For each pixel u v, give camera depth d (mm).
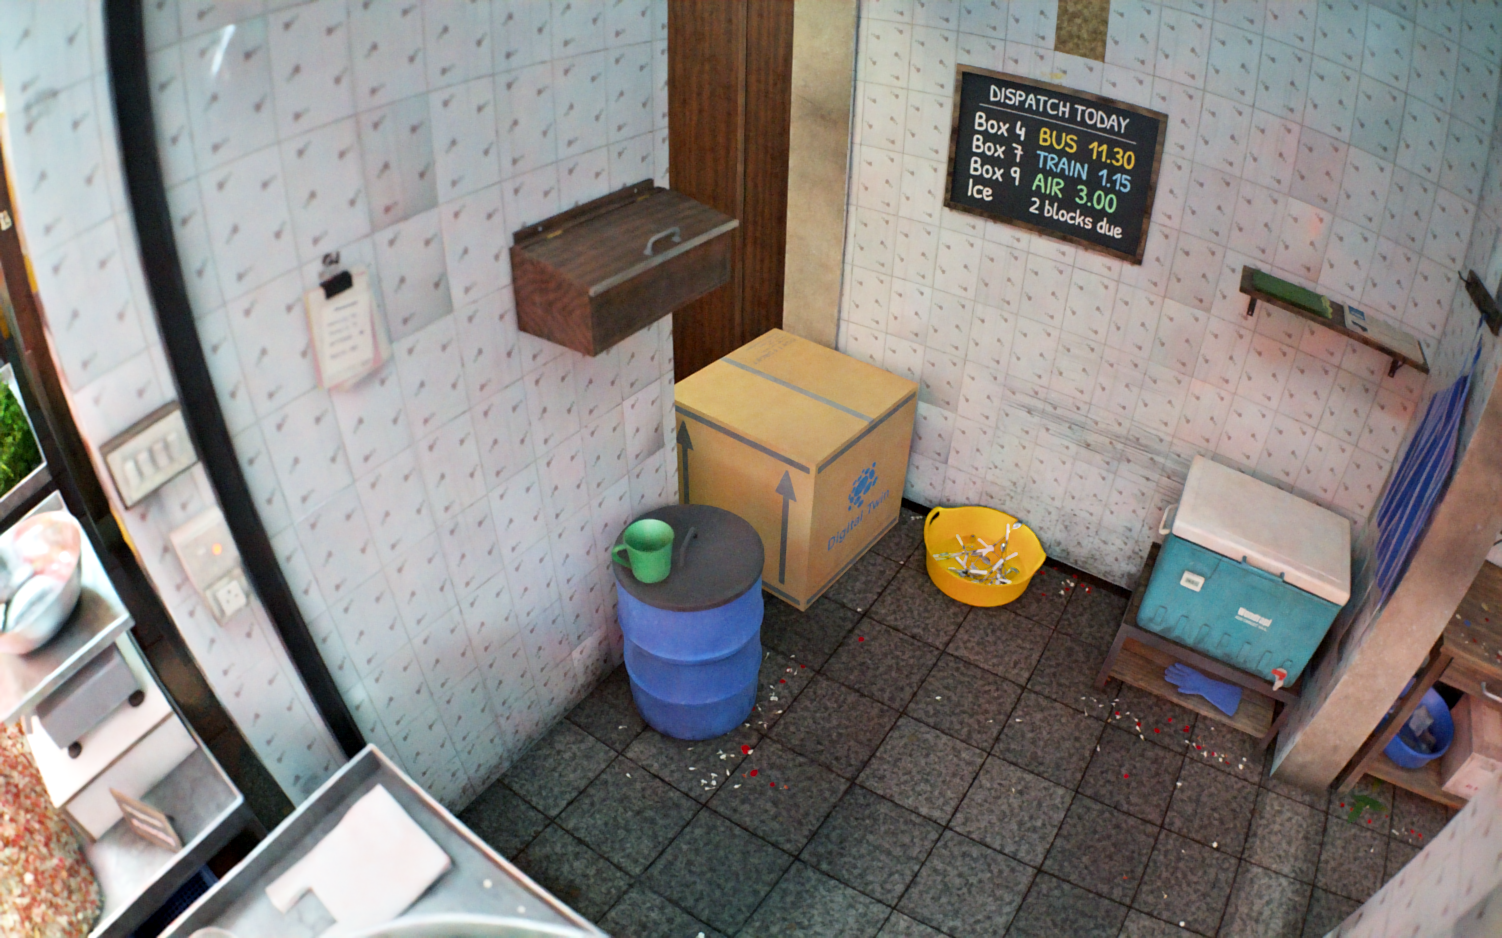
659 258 1635
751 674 2291
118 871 985
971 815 2140
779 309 3167
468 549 1813
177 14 791
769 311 3200
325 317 1235
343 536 1480
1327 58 1574
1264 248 1994
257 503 1275
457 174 1407
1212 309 2193
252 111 990
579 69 1545
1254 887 1832
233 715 1334
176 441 1043
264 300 1156
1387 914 910
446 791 2012
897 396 2731
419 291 1443
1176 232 2146
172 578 1145
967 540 3079
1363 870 1787
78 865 930
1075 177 2242
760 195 2943
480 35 1301
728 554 2139
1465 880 708
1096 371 2540
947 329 2795
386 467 1525
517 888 1124
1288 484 2284
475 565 1851
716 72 2757
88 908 883
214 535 1167
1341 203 1768
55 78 660
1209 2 1707
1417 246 1662
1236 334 2180
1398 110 1506
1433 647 1730
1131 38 1911
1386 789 2013
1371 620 1761
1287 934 1679
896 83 2417
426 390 1549
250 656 1344
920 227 2652
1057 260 2430
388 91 1196
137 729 1106
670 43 2789
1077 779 2218
